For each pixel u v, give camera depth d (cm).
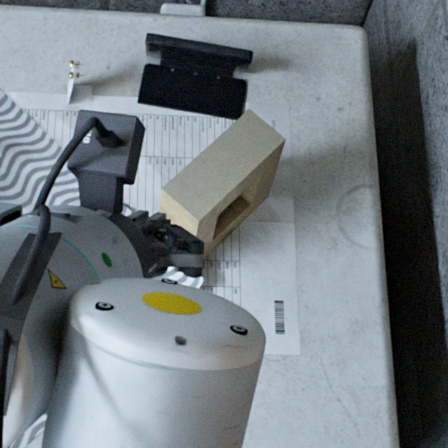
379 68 148.0
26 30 117.9
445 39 118.2
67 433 51.6
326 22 159.2
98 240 63.2
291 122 116.4
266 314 106.4
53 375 52.7
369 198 113.3
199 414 50.3
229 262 108.4
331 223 111.5
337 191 113.3
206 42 111.8
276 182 112.9
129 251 66.0
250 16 157.7
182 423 50.1
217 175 98.7
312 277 108.7
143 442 50.0
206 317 52.8
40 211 61.5
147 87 116.0
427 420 119.6
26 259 53.4
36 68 116.0
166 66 117.5
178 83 116.7
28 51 116.8
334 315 107.1
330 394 103.5
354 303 107.9
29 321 51.1
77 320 51.2
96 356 50.1
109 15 120.0
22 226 60.5
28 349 50.0
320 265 109.3
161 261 75.1
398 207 135.2
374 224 112.2
